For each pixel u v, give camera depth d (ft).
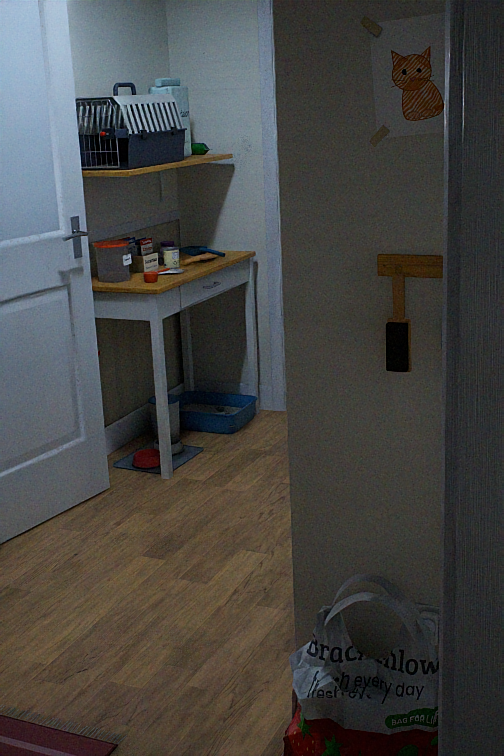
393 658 6.757
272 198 14.776
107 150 13.278
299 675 6.904
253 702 8.237
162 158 12.954
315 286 6.732
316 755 6.812
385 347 6.643
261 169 14.764
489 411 1.545
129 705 8.271
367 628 7.298
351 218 6.497
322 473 7.101
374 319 6.622
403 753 6.648
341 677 6.857
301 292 6.787
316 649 6.951
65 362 11.905
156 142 12.736
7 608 9.948
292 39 6.336
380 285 6.540
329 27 6.218
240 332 15.654
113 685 8.563
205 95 14.812
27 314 11.294
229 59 14.504
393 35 6.066
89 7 12.931
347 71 6.247
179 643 9.174
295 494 7.241
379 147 6.294
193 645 9.130
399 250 6.422
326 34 6.238
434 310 6.435
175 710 8.176
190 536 11.388
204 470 13.369
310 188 6.557
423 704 6.690
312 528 7.260
